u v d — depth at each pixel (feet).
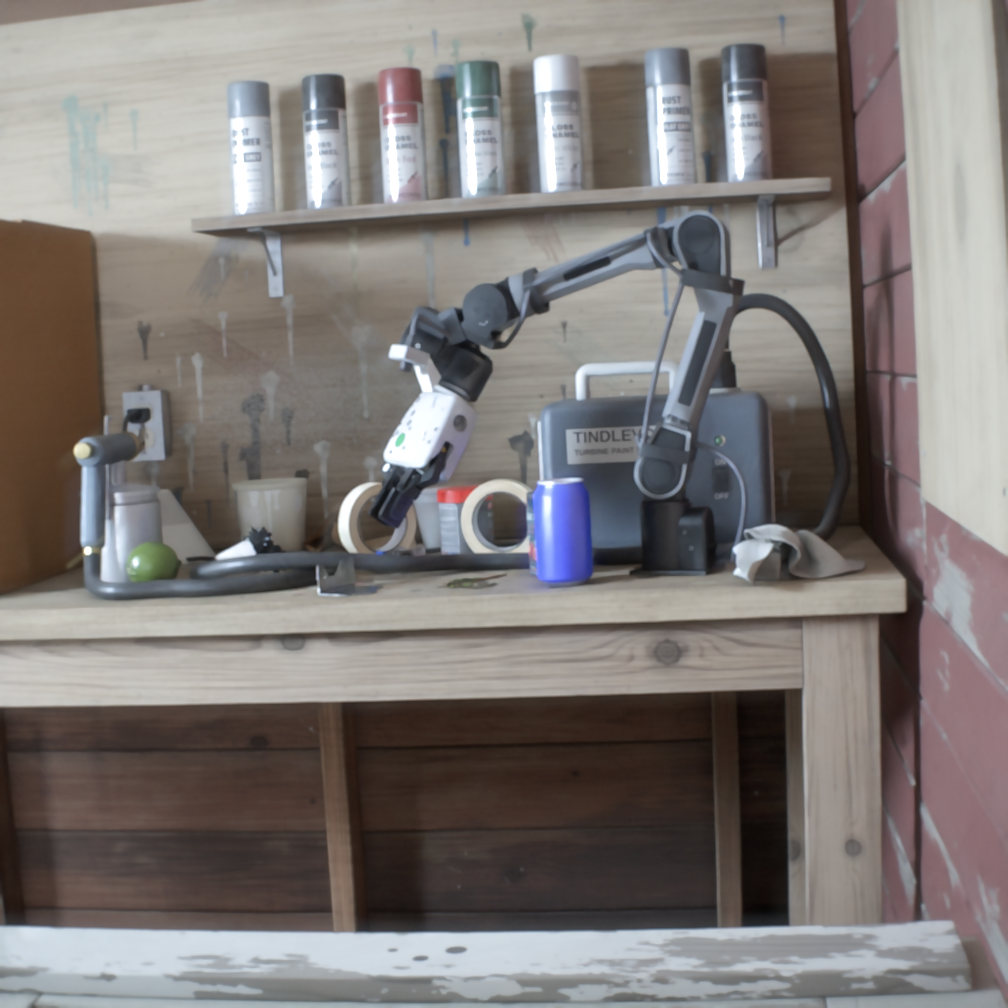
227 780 8.916
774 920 8.609
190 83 8.230
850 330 7.934
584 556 6.427
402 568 6.888
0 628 6.600
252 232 8.152
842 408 7.976
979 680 4.849
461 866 8.799
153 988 3.591
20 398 7.347
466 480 8.248
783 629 6.293
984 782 4.791
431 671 6.486
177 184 8.289
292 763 8.859
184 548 7.920
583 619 6.289
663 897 8.674
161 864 9.022
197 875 9.000
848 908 6.366
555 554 6.403
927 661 6.079
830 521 7.134
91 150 8.328
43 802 9.073
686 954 3.556
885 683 7.668
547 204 7.640
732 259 7.974
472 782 8.740
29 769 9.064
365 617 6.397
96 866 9.075
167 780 8.962
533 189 8.064
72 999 3.598
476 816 8.756
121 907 9.080
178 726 8.924
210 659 6.598
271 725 8.854
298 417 8.326
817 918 6.386
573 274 6.611
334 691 6.544
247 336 8.320
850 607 6.154
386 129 7.820
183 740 8.928
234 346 8.333
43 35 8.304
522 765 8.697
